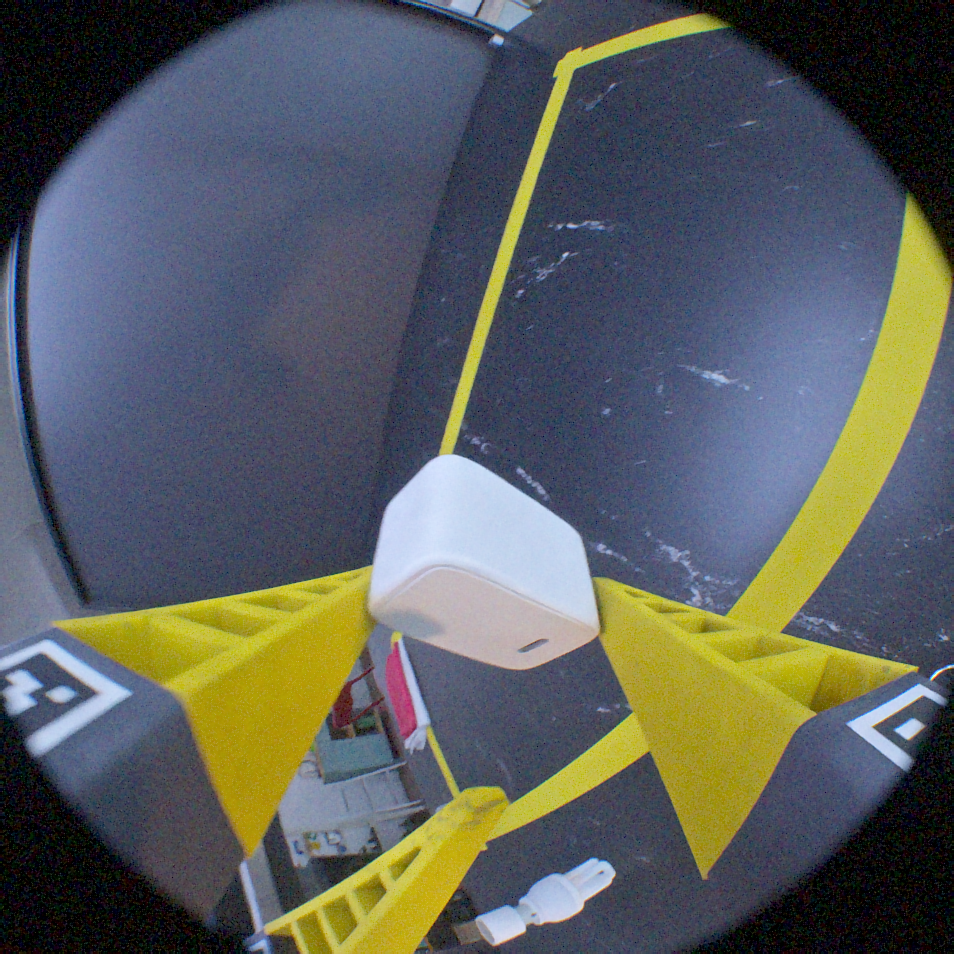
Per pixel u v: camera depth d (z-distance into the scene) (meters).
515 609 0.073
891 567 0.092
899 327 0.084
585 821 0.230
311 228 0.472
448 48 0.350
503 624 0.076
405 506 0.083
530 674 0.314
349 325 0.586
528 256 0.325
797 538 0.137
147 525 0.592
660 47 0.146
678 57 0.138
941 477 0.072
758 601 0.152
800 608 0.131
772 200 0.126
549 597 0.073
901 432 0.090
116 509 0.542
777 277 0.136
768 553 0.150
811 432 0.131
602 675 0.242
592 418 0.262
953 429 0.066
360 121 0.396
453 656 0.447
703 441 0.186
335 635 0.060
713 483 0.181
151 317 0.426
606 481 0.251
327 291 0.540
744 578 0.161
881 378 0.097
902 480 0.090
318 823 2.656
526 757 0.309
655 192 0.195
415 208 0.516
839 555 0.117
